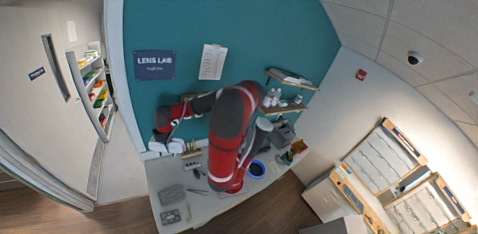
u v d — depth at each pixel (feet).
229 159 1.164
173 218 1.874
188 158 3.087
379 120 3.298
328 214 4.500
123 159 4.731
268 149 4.140
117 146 5.056
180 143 2.002
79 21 2.004
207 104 1.603
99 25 3.696
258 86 1.215
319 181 5.266
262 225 4.533
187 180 2.618
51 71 1.206
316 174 6.227
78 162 2.380
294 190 6.465
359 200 3.615
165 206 1.995
